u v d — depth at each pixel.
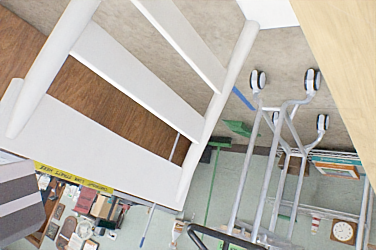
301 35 1.283
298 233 2.391
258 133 2.618
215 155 3.240
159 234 3.239
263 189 1.295
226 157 3.140
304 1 0.186
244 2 0.605
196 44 0.528
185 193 0.587
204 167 3.260
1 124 0.313
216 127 2.824
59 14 1.752
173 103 0.514
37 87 0.331
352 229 1.986
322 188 2.429
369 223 2.096
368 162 0.414
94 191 2.476
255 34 0.645
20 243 4.911
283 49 1.412
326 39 0.212
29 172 0.058
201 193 3.135
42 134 0.354
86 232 3.709
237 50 0.632
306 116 2.008
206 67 0.558
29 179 0.058
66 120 0.380
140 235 3.397
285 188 2.617
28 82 0.328
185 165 0.581
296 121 2.134
